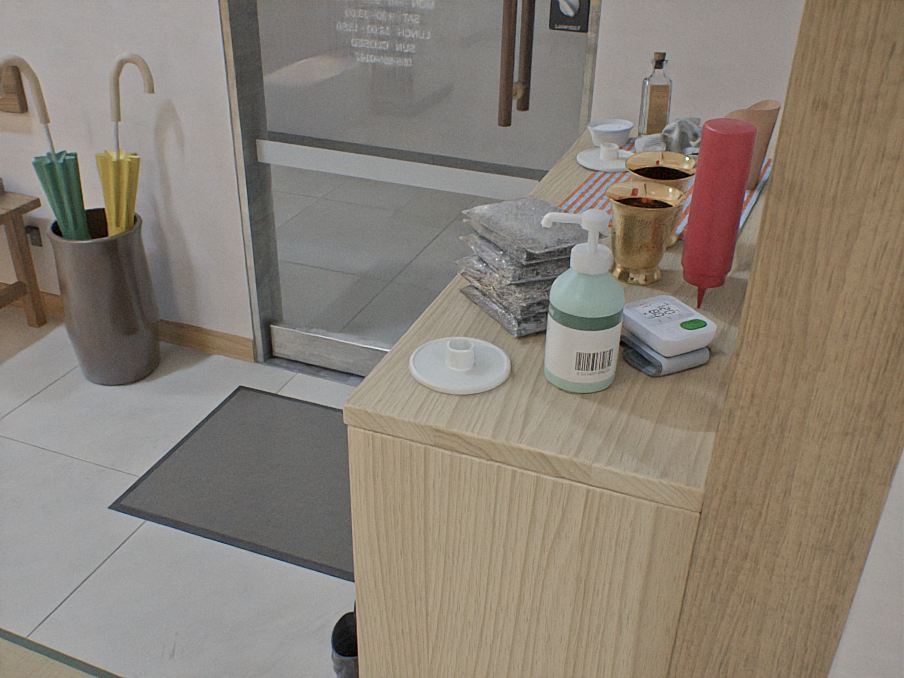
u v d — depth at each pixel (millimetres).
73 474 2169
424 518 853
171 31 2219
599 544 789
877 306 591
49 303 2830
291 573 1898
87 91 2400
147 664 1687
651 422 805
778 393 646
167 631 1757
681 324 872
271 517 2038
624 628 824
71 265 2319
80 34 2323
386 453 832
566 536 798
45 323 2802
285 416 2384
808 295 605
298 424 2353
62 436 2301
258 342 2596
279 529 2004
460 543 850
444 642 924
